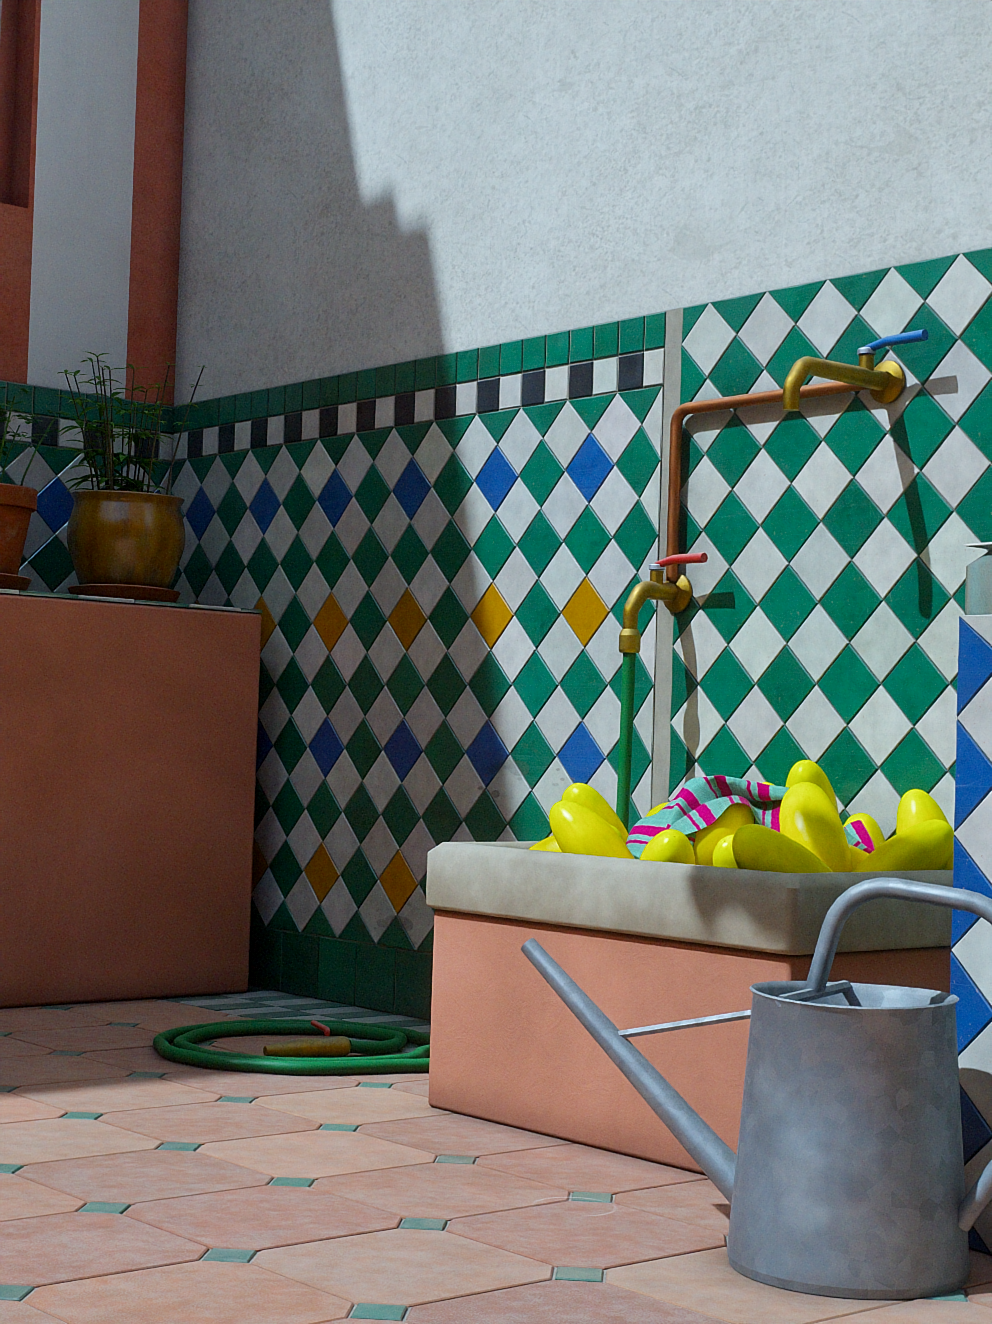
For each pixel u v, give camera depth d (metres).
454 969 2.338
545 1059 2.215
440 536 3.121
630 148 2.854
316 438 3.383
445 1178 1.982
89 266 3.627
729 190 2.707
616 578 2.824
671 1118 1.757
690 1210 1.881
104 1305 1.511
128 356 3.676
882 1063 1.611
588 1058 2.164
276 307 3.498
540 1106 2.217
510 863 2.258
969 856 1.784
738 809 2.271
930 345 2.437
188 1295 1.544
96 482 3.625
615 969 2.140
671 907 2.069
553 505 2.929
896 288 2.480
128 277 3.677
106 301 3.648
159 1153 2.059
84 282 3.620
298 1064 2.552
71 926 3.149
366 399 3.284
